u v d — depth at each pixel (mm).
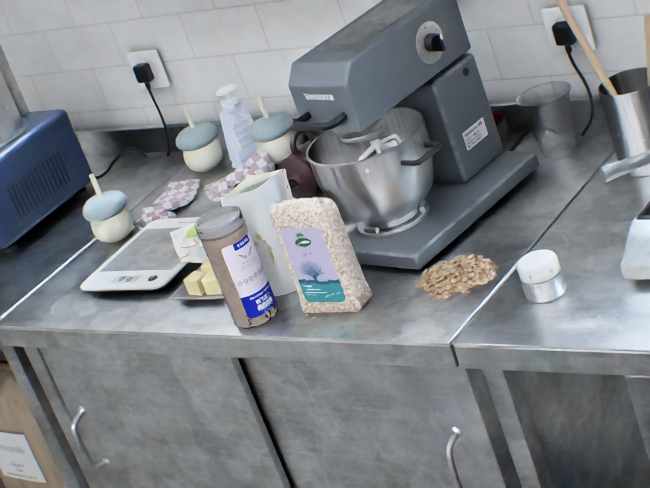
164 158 3535
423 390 2596
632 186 2682
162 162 3517
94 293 3018
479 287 2549
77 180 3471
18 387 3713
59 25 3567
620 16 2805
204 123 3367
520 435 2495
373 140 2709
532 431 2511
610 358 2274
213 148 3354
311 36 3201
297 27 3207
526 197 2777
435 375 2564
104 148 3669
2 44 3701
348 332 2560
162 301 2889
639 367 2254
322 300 2628
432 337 2458
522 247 2620
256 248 2718
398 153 2650
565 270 2506
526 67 2967
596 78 2898
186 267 2985
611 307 2362
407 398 2626
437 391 2581
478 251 2659
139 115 3581
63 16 3545
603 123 2916
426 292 2592
